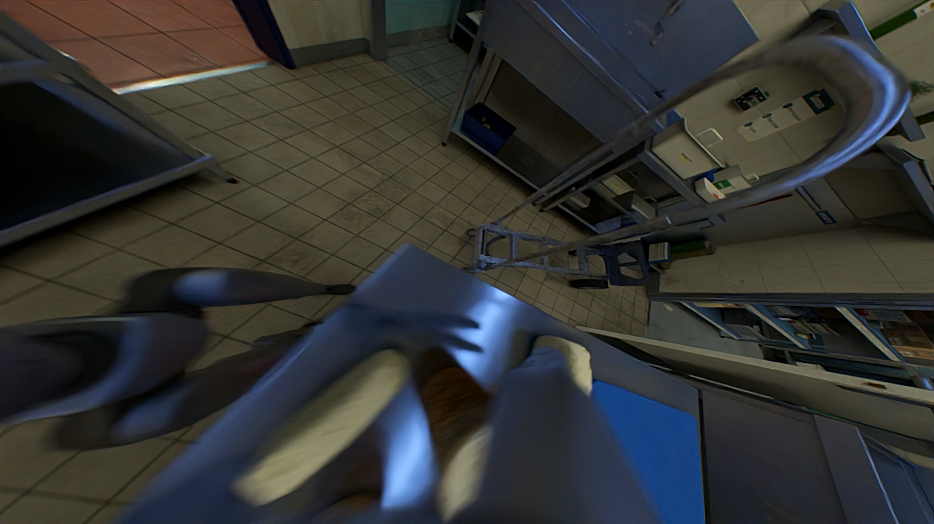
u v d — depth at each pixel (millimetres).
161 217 764
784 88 894
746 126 1046
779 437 686
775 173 1166
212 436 128
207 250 786
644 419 263
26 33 379
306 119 1125
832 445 607
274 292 379
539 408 56
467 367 207
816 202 1212
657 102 1039
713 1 774
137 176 643
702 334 2151
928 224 1024
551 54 807
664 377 329
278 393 146
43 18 811
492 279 1285
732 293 1466
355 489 146
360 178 1142
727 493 686
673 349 925
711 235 1701
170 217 774
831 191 1139
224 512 121
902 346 1378
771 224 1429
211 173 871
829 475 590
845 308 1247
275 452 100
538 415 54
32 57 402
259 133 1002
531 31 771
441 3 1677
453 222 1305
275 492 92
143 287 251
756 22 782
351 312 181
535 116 1412
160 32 968
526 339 246
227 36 1095
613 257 1450
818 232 1355
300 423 115
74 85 720
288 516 130
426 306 210
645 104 1036
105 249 684
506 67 1225
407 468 162
